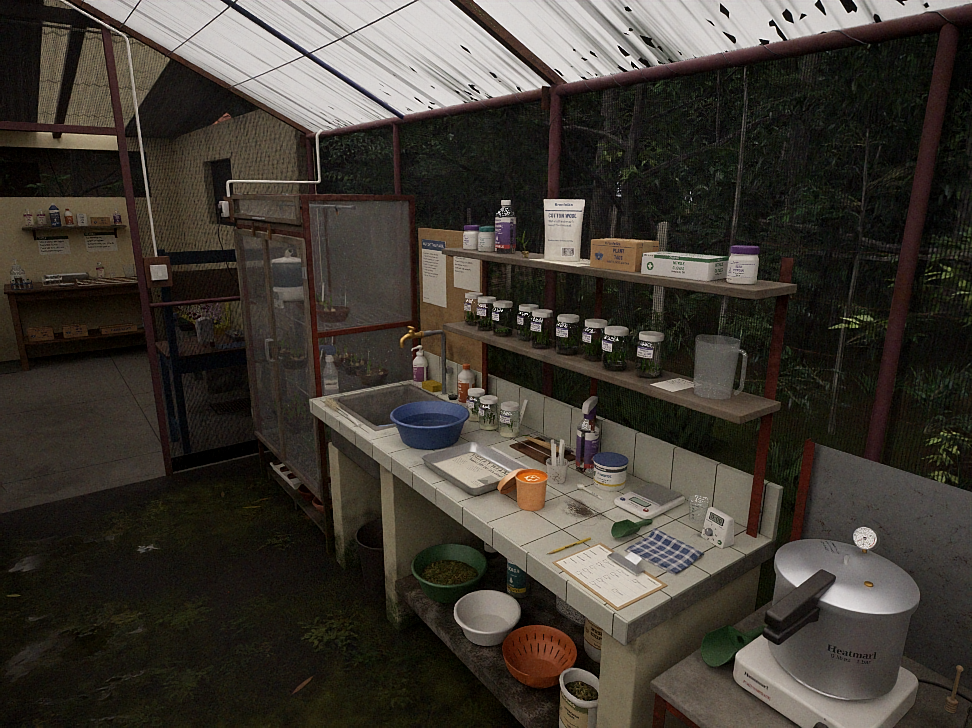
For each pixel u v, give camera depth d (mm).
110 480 3939
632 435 2062
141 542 3242
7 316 6636
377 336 3780
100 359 6786
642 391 1719
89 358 6825
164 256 3706
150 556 3121
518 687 1977
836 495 1561
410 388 3039
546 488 1995
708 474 1841
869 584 1220
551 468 2008
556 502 1905
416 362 3039
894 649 1215
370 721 2152
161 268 3680
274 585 2895
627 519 1751
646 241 1748
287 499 3707
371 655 2458
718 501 1827
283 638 2551
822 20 1494
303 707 2209
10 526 3393
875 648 1202
